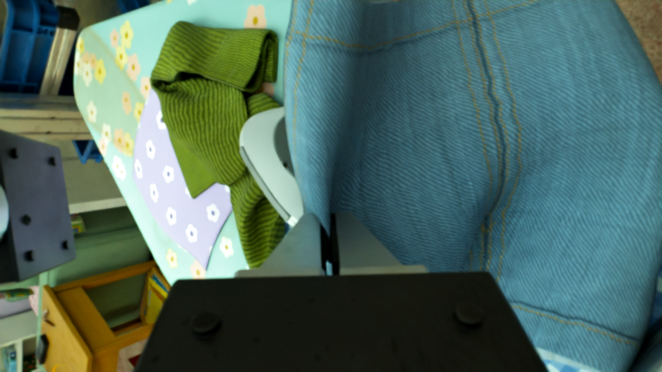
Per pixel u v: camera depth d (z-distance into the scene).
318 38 0.137
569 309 0.178
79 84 0.520
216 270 0.380
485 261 0.214
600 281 0.174
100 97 0.487
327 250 0.154
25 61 0.639
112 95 0.467
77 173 1.575
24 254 0.204
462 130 0.181
